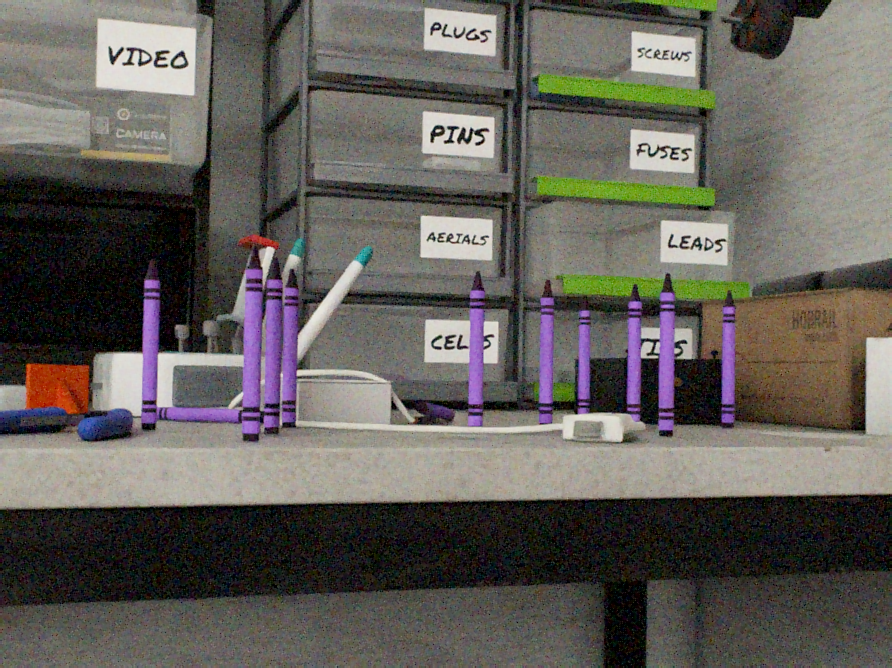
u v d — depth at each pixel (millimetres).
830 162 1227
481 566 554
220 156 1338
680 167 1190
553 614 1431
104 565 503
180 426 697
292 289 688
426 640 1388
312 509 530
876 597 1136
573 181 1135
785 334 880
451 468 546
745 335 932
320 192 1083
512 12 1144
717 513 592
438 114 1114
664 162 1185
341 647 1361
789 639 1277
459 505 551
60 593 497
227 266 1337
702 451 586
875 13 1161
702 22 1206
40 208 1284
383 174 1078
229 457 516
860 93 1181
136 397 798
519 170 1147
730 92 1430
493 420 866
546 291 739
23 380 1275
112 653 1293
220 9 1342
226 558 518
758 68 1369
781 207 1315
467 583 552
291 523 527
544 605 1428
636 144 1176
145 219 1314
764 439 669
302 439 590
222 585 518
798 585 1264
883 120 1144
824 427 835
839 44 1217
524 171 1143
